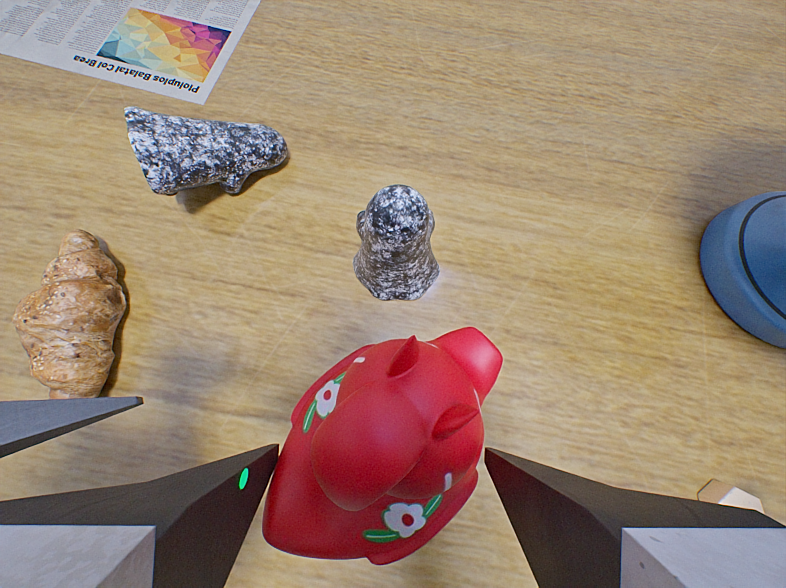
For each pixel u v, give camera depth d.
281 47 0.340
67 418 0.080
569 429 0.245
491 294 0.272
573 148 0.316
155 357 0.250
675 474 0.238
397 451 0.055
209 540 0.061
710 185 0.308
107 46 0.333
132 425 0.237
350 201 0.292
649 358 0.261
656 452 0.242
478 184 0.301
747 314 0.256
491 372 0.083
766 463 0.242
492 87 0.333
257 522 0.222
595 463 0.239
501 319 0.267
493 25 0.358
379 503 0.087
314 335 0.258
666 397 0.253
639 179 0.308
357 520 0.088
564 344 0.262
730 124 0.329
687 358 0.262
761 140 0.325
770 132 0.328
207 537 0.060
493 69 0.340
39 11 0.343
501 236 0.287
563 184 0.304
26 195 0.285
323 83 0.328
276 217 0.286
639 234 0.292
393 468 0.054
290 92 0.324
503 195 0.299
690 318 0.272
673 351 0.263
